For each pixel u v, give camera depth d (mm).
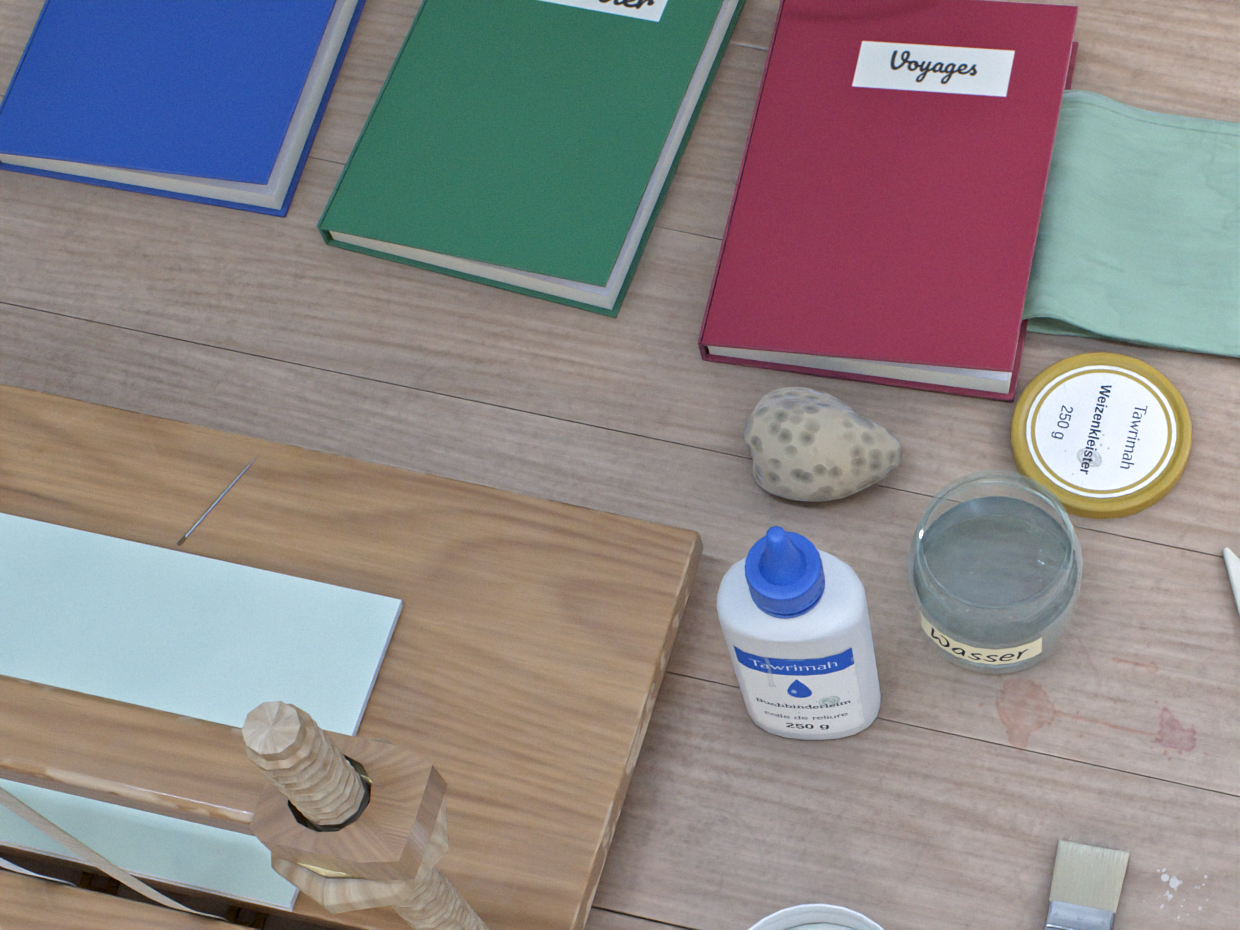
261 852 943
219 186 1102
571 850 948
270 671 974
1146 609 1033
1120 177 1108
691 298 1095
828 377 1078
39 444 1019
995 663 1005
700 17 1119
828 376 1076
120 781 713
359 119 1134
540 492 1056
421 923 821
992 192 1080
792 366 1077
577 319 1090
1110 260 1088
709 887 985
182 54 1119
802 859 990
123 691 970
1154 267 1091
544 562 997
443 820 743
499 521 1004
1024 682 1020
